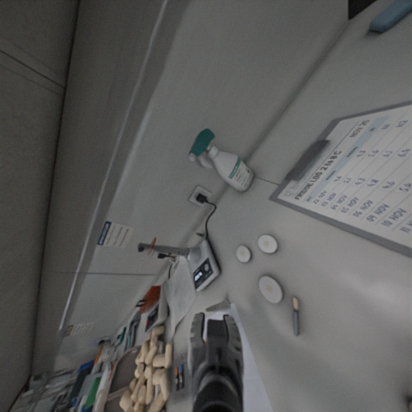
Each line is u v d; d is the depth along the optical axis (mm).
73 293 506
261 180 306
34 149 204
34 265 346
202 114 292
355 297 119
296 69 302
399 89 156
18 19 126
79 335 753
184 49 222
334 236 151
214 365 92
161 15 193
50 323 576
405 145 131
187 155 337
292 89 327
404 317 95
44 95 181
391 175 131
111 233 398
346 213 149
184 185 387
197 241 452
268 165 307
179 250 312
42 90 176
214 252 341
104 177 299
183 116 282
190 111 281
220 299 256
